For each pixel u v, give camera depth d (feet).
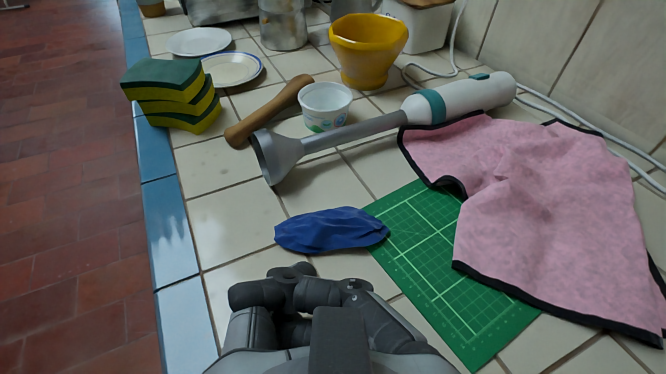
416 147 1.423
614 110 1.446
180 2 2.223
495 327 0.900
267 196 1.246
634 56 1.325
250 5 2.306
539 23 1.619
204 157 1.398
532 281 0.974
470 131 1.493
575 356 0.861
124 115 6.504
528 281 0.969
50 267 4.202
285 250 1.081
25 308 3.836
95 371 3.381
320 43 2.171
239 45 2.152
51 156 5.670
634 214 1.073
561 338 0.890
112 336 3.619
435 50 2.099
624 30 1.328
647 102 1.333
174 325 0.915
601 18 1.385
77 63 8.014
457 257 1.014
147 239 1.117
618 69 1.386
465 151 1.394
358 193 1.255
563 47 1.554
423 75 1.876
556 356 0.859
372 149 1.433
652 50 1.269
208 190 1.267
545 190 1.237
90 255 4.322
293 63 1.980
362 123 1.340
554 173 1.259
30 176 5.340
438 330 0.895
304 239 1.051
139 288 4.004
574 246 1.041
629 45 1.328
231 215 1.184
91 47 8.626
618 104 1.425
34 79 7.484
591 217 1.120
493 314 0.925
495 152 1.311
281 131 1.521
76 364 3.428
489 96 1.471
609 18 1.360
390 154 1.410
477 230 1.067
